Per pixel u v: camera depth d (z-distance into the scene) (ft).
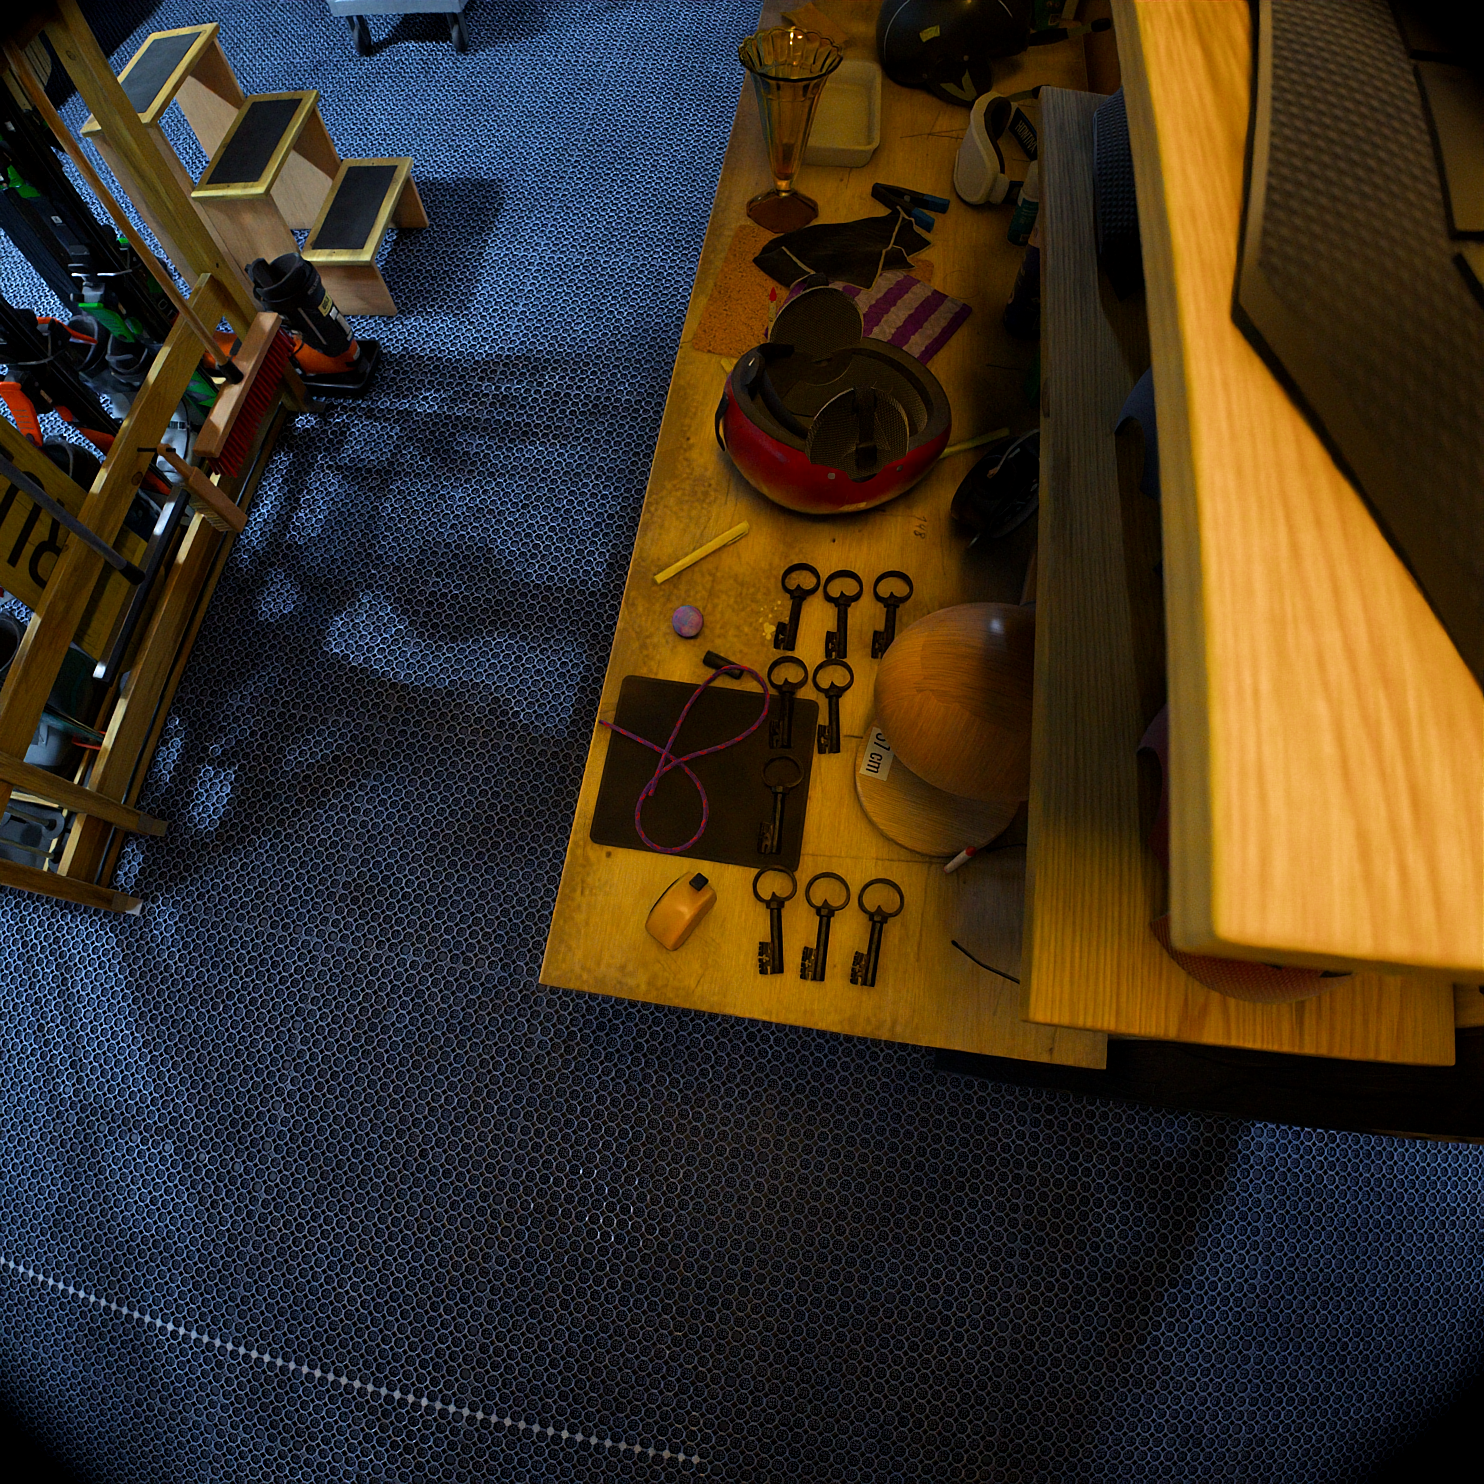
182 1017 5.690
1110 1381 4.838
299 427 7.353
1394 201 0.563
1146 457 1.616
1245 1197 5.176
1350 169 0.586
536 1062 5.573
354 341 7.166
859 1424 4.794
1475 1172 5.132
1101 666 1.602
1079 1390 4.829
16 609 6.800
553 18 9.379
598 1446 4.787
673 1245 5.187
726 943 2.915
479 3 9.590
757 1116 5.437
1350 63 0.625
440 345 7.610
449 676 6.532
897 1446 4.757
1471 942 0.473
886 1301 5.050
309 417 7.373
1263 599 0.552
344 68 9.192
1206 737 0.533
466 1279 5.127
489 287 7.837
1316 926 0.480
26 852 5.958
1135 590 1.655
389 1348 4.978
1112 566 1.673
